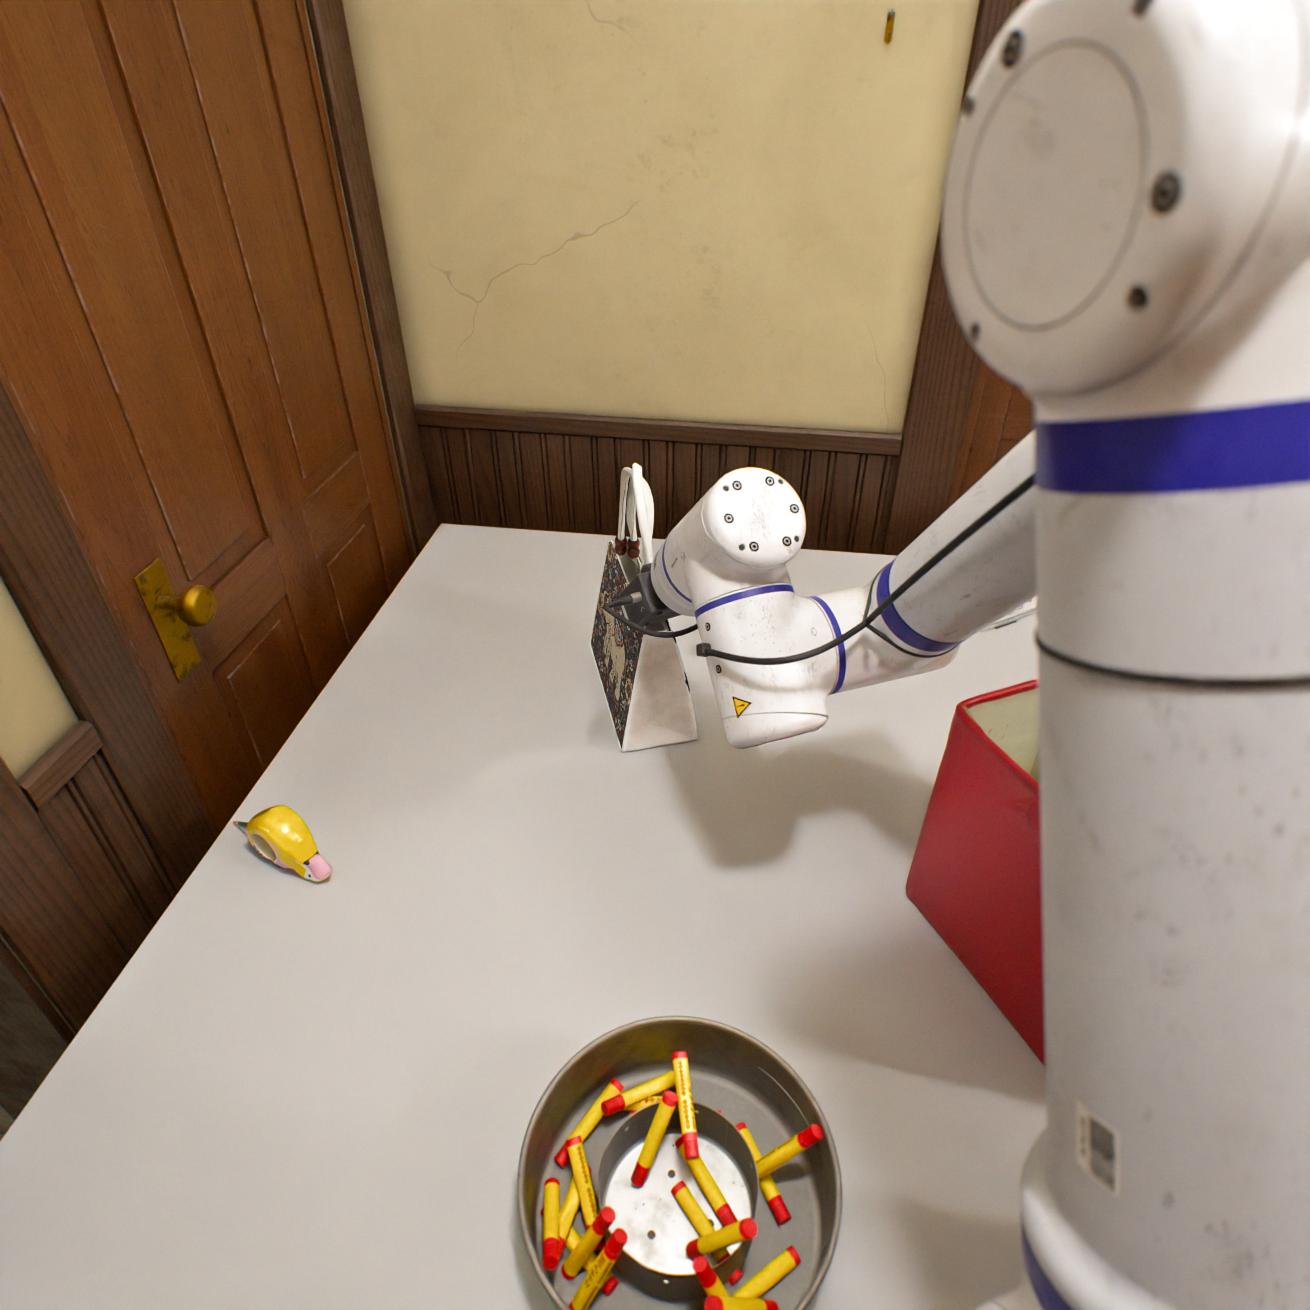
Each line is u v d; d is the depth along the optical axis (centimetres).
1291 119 24.0
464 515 183.3
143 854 107.9
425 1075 83.3
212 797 122.4
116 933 104.7
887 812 109.4
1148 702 32.1
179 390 108.4
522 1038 86.1
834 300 146.3
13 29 82.1
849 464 161.9
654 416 164.0
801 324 149.5
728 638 81.2
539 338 158.8
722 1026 77.7
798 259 143.4
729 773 115.1
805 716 79.7
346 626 156.1
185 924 97.1
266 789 113.4
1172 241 25.4
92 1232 73.0
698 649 82.8
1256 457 28.2
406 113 140.5
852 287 144.6
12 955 91.5
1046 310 30.5
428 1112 80.5
